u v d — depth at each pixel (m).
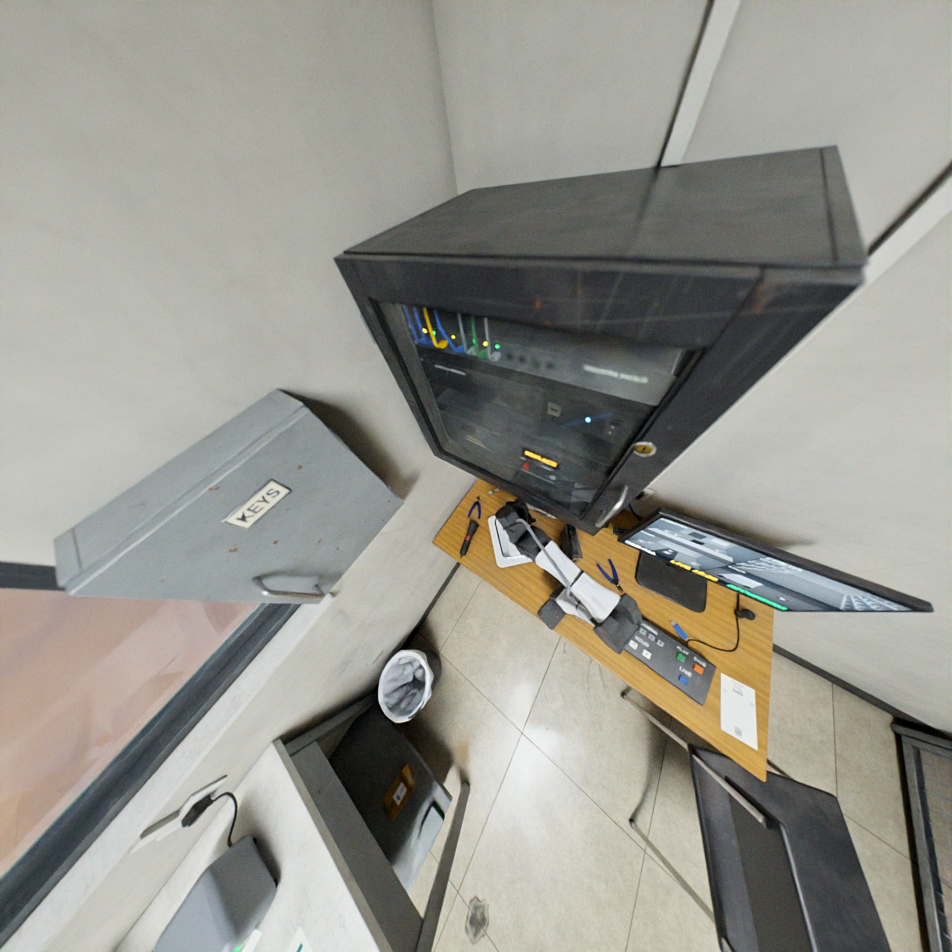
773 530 0.673
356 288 0.349
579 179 0.362
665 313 0.176
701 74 0.264
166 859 0.578
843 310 0.337
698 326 0.171
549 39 0.307
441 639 1.453
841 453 0.459
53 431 0.235
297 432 0.326
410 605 1.216
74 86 0.184
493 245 0.245
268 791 0.667
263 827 0.632
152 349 0.262
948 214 0.256
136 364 0.258
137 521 0.255
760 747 0.606
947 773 0.948
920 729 1.007
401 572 0.980
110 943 0.544
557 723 1.185
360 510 0.489
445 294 0.271
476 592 1.567
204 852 0.623
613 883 0.926
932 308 0.300
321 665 0.782
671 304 0.171
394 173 0.382
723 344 0.171
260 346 0.335
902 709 0.972
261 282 0.310
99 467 0.266
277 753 0.708
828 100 0.247
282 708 0.707
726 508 0.706
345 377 0.453
